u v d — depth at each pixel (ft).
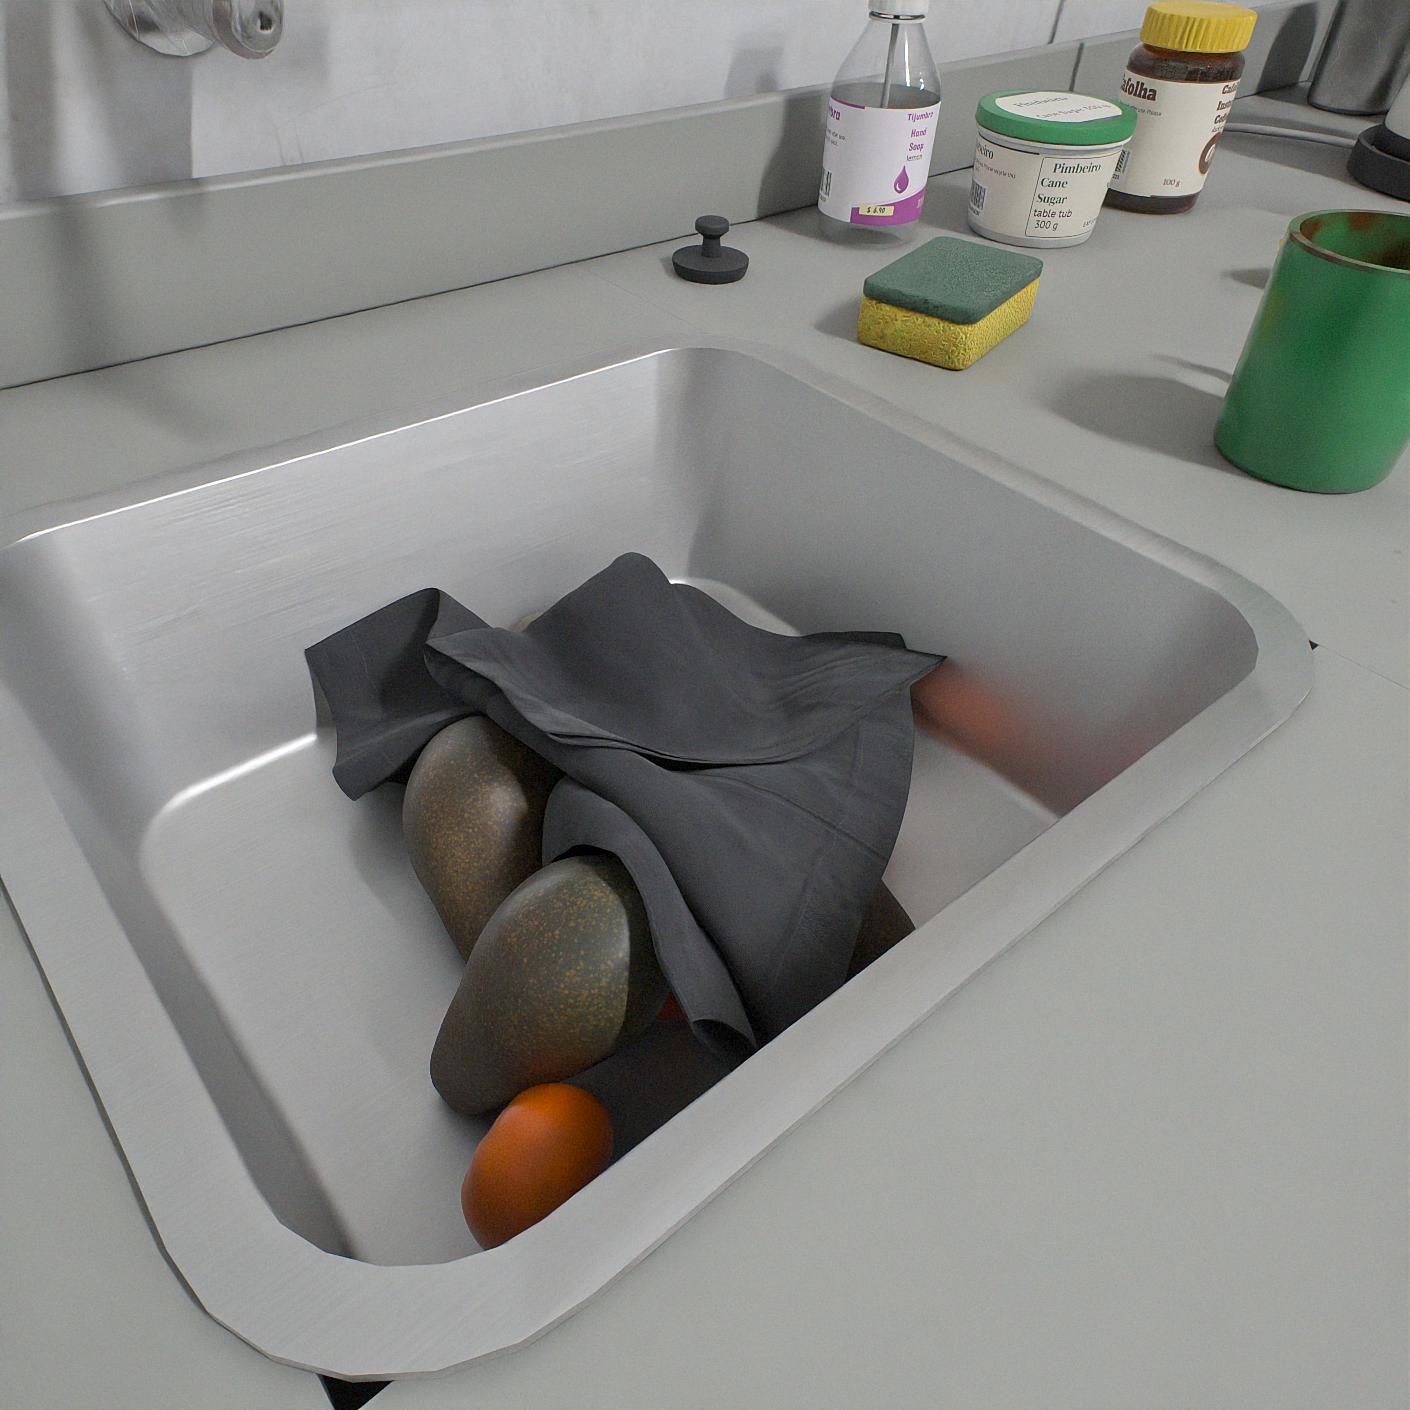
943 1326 0.675
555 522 1.770
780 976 1.093
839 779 1.371
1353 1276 0.711
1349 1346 0.680
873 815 1.342
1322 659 1.210
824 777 1.363
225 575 1.444
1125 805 1.005
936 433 1.564
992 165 2.185
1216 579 1.301
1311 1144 0.777
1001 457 1.516
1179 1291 0.697
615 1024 1.032
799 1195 0.731
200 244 1.622
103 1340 0.653
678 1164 0.729
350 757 1.445
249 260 1.678
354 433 1.490
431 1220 1.126
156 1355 0.648
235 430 1.509
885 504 1.639
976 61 2.500
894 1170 0.747
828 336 1.853
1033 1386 0.653
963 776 1.658
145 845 1.481
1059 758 1.550
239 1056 1.242
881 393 1.690
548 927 1.036
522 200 1.923
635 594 1.565
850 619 1.787
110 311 1.593
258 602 1.493
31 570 1.278
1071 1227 0.724
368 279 1.816
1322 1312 0.693
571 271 2.035
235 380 1.625
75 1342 0.652
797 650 1.792
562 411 1.675
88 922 0.860
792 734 1.498
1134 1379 0.659
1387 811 1.033
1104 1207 0.735
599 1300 0.677
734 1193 0.730
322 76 1.699
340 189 1.710
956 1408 0.642
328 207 1.713
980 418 1.637
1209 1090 0.804
